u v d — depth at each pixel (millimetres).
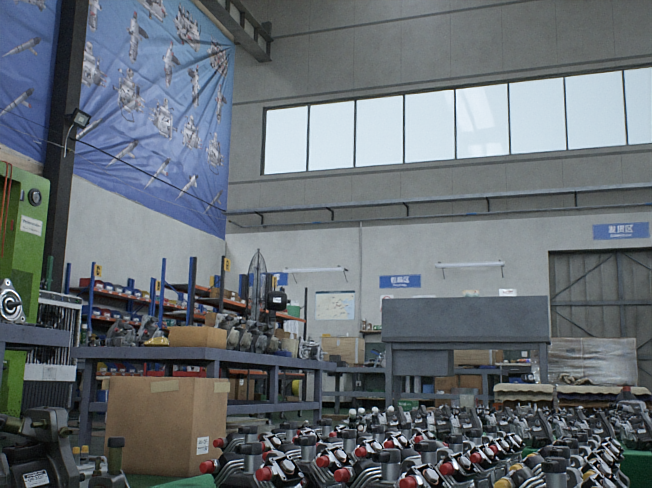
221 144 14566
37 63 9568
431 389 12229
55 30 9955
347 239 13734
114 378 3157
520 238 12671
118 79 11249
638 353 11970
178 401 3033
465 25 13789
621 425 2965
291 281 13946
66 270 9950
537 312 5566
